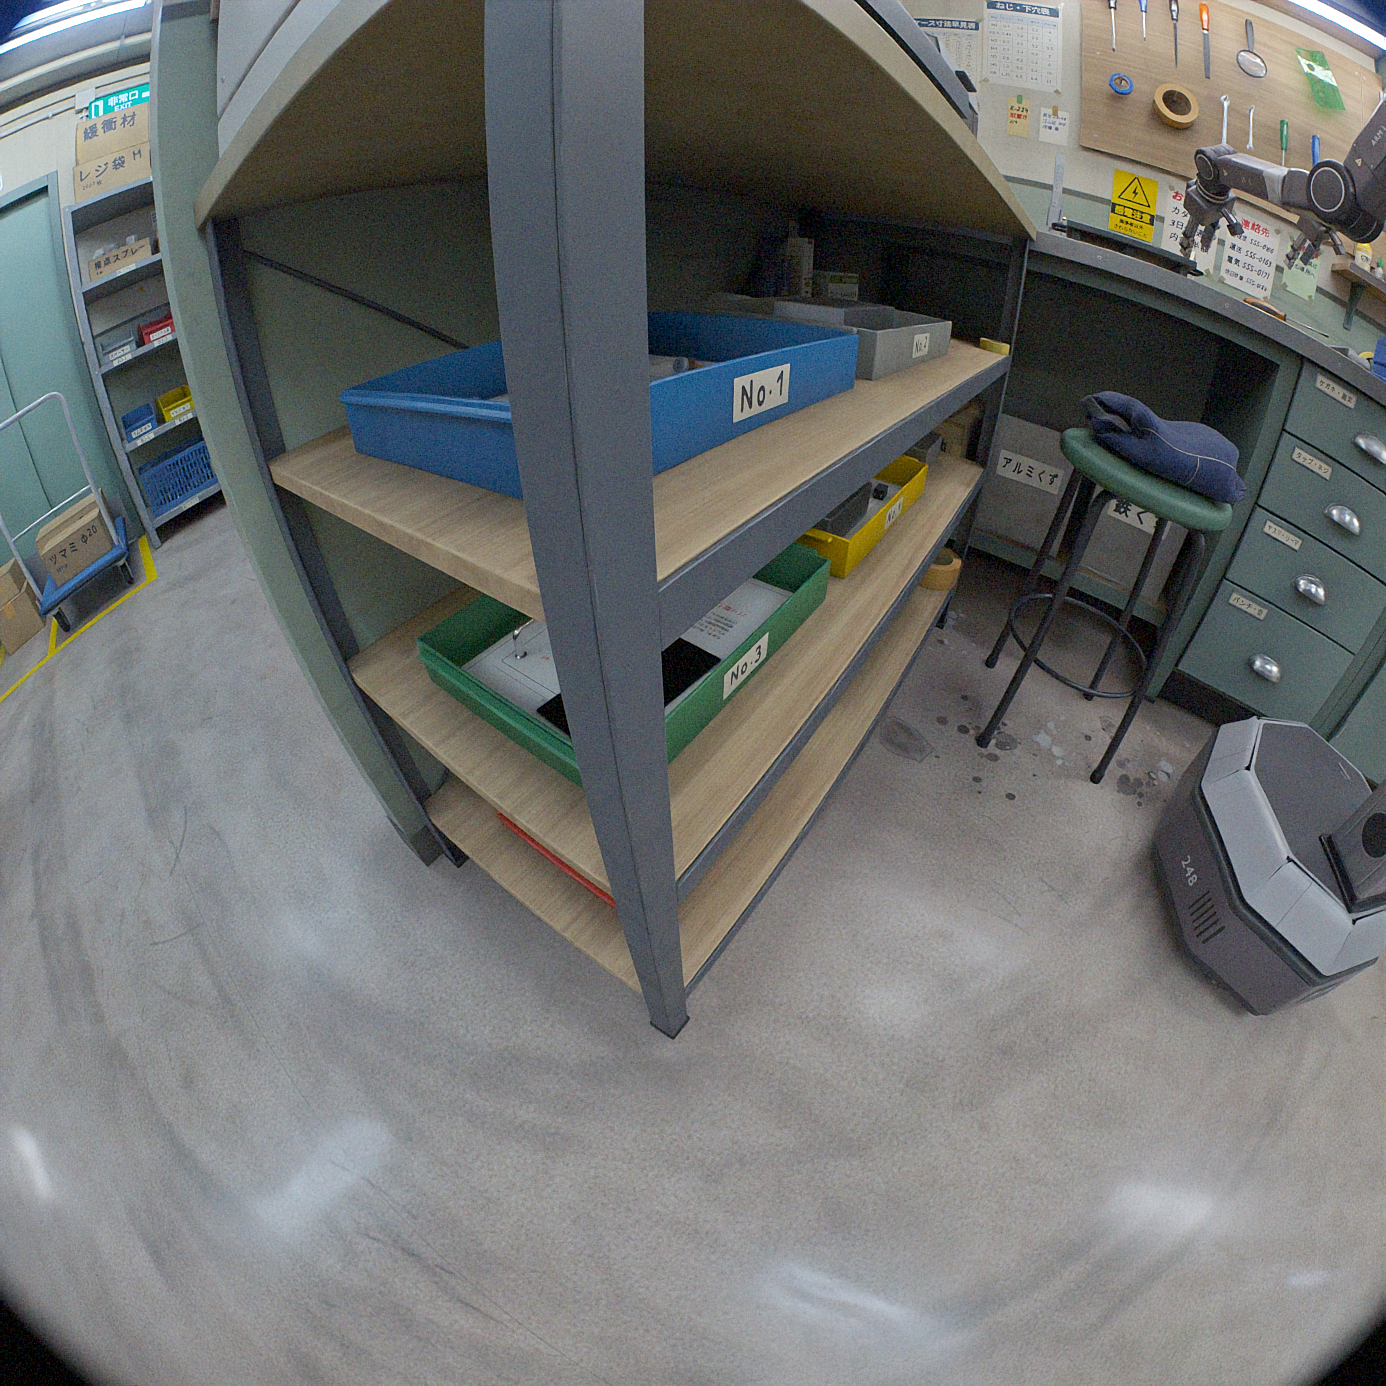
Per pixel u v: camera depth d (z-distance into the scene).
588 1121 0.510
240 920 0.644
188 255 0.228
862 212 0.778
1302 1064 0.386
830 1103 0.527
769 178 0.506
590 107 0.086
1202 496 0.540
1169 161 0.626
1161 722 0.973
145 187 0.876
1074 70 0.610
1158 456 0.528
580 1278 0.358
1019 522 1.150
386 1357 0.223
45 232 0.684
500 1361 0.256
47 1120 0.252
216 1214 0.296
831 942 0.691
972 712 1.008
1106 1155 0.408
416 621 0.574
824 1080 0.550
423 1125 0.479
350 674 0.511
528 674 0.504
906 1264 0.359
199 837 0.743
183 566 1.532
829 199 0.655
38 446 1.180
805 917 0.721
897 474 0.838
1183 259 0.542
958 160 0.284
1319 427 0.502
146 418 1.445
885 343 0.469
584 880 0.574
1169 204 0.713
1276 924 0.427
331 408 0.413
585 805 0.405
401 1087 0.511
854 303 0.535
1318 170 0.185
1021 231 0.584
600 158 0.098
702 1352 0.290
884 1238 0.389
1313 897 0.395
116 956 0.530
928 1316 0.300
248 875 0.706
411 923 0.689
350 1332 0.236
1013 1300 0.290
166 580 1.464
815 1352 0.282
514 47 0.073
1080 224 0.621
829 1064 0.565
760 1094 0.541
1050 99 0.708
